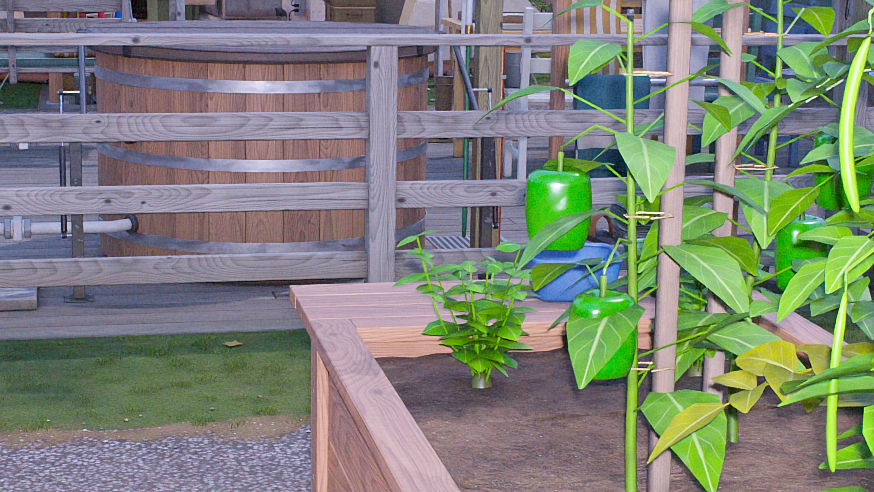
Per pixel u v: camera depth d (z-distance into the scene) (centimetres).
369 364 242.0
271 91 598.7
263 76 597.9
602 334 181.4
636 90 575.8
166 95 605.7
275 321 564.2
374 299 280.7
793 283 156.4
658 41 560.5
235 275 550.3
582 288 279.6
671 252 183.3
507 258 568.2
